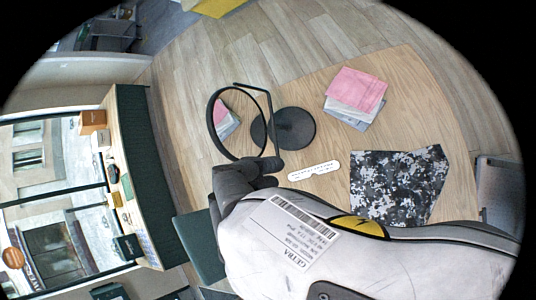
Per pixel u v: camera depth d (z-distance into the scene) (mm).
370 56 427
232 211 79
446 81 761
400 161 474
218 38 1567
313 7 1003
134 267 2451
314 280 55
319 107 565
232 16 1401
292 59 1275
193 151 2088
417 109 412
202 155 2023
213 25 1550
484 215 396
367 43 944
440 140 400
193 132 2027
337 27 996
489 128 691
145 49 2299
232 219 76
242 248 72
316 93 557
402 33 775
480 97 661
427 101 388
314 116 582
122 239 2154
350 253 52
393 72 411
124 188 2160
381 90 446
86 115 2039
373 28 866
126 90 2089
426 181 428
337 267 52
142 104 2236
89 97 2215
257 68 1453
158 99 2274
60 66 1496
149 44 2224
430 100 382
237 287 90
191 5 1063
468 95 708
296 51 1235
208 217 1121
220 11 1264
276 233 63
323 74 524
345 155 563
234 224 74
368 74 451
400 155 472
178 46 1894
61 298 1630
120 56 1891
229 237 76
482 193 717
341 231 56
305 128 593
